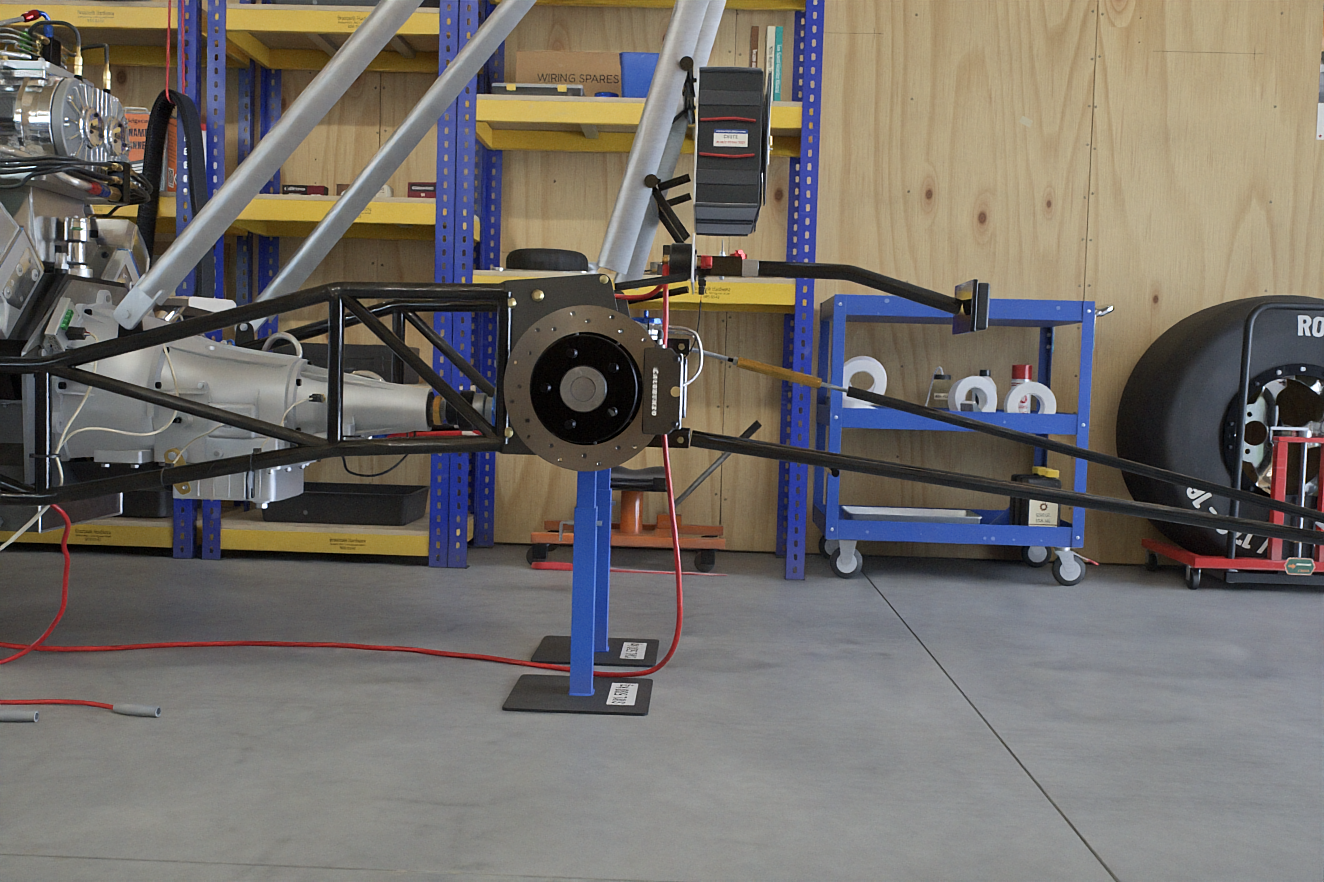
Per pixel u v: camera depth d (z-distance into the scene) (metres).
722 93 2.296
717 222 2.554
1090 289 4.335
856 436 4.387
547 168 4.371
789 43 4.322
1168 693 2.562
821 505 4.348
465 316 3.857
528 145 4.297
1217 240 4.312
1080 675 2.699
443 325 3.861
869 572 4.067
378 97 4.377
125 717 2.169
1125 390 4.203
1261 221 4.304
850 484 4.397
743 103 2.296
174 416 2.419
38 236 2.505
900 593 3.680
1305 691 2.615
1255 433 4.344
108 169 2.538
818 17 3.775
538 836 1.671
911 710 2.370
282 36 4.143
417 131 2.816
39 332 2.353
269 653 2.680
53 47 2.552
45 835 1.623
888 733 2.210
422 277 4.405
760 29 4.323
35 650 2.591
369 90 4.376
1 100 2.441
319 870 1.537
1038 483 3.900
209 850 1.590
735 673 2.624
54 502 2.290
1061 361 4.351
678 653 2.797
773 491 4.407
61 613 2.515
